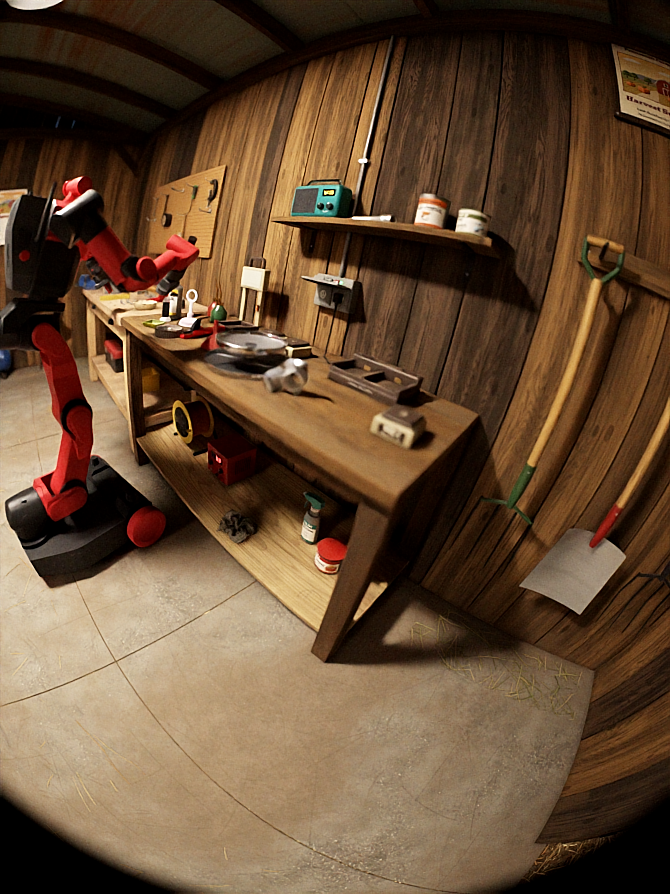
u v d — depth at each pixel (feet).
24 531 2.463
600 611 2.579
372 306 3.951
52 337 2.470
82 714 1.353
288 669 2.794
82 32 1.607
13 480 3.786
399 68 2.760
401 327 3.770
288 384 2.861
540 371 2.879
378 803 1.263
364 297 3.994
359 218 3.393
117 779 0.832
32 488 2.744
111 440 5.888
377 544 2.075
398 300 3.718
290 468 5.537
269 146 4.416
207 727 1.865
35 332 2.261
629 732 0.917
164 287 3.559
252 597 3.654
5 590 2.093
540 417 2.957
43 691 1.303
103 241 2.157
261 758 1.676
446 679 2.821
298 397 2.839
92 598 2.772
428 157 3.019
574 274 2.446
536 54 1.692
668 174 1.410
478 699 2.503
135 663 2.262
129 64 3.611
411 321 3.664
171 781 1.101
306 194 3.699
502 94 2.209
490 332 3.129
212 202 5.507
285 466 5.612
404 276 3.601
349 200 3.586
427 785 1.448
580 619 2.760
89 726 1.266
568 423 2.771
